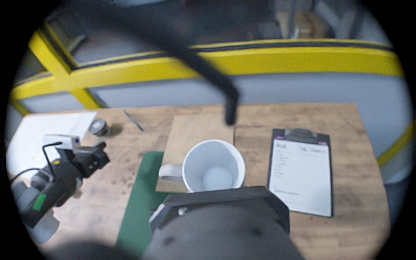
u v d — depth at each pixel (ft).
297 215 1.332
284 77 2.077
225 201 0.469
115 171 1.845
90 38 10.668
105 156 1.399
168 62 2.013
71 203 1.718
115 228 1.511
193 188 0.720
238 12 9.282
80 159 1.258
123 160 1.905
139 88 2.531
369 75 1.834
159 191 1.620
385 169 3.325
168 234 0.245
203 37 8.272
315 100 2.308
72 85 2.499
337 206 1.305
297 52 1.709
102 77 2.312
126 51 8.968
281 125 1.803
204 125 1.958
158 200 1.583
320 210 1.304
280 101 2.416
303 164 1.531
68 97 2.878
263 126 1.834
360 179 1.374
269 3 8.328
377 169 1.383
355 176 1.396
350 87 2.032
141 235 1.436
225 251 0.173
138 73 2.198
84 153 1.330
